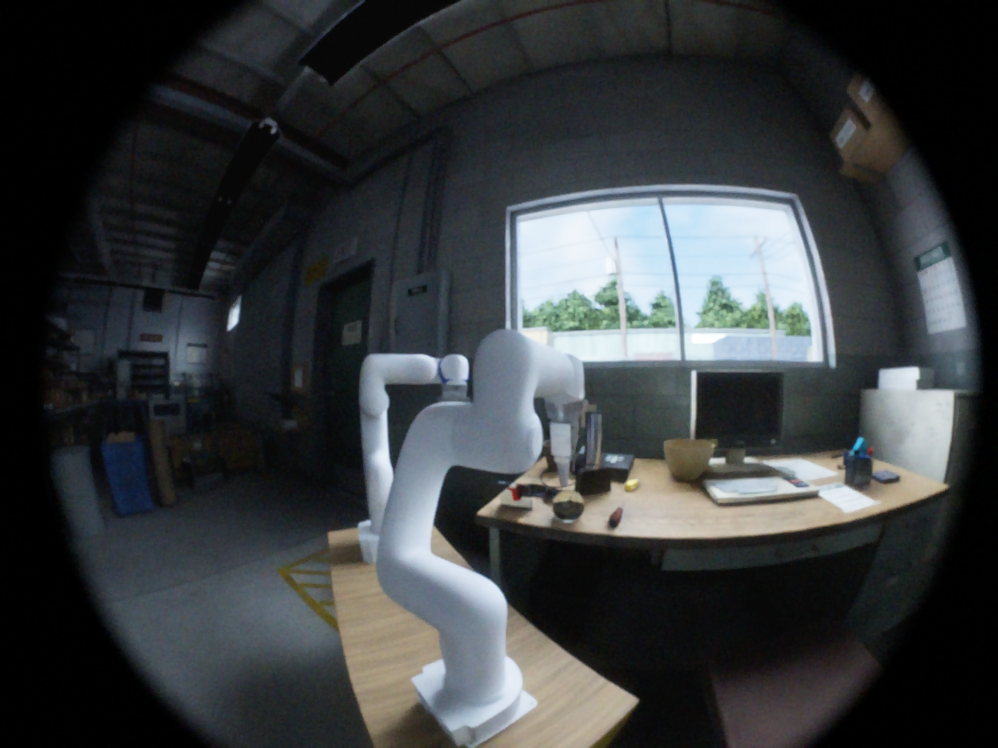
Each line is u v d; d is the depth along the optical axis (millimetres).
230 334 4246
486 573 1319
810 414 810
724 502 545
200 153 1021
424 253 1610
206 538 943
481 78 1420
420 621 411
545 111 1322
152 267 2229
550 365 336
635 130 1101
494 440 273
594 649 738
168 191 1130
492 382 278
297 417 2393
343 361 2270
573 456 587
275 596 786
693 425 879
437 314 1491
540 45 1055
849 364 689
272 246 2586
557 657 328
